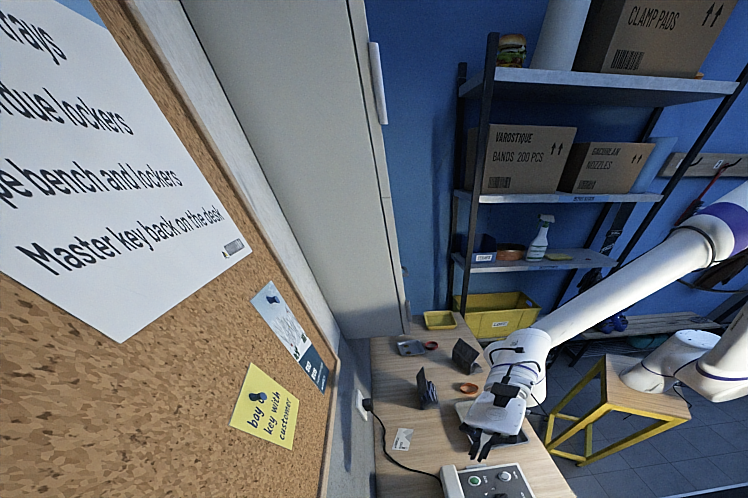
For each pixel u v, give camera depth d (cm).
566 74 76.6
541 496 60.2
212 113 23.5
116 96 12.2
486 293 185.4
